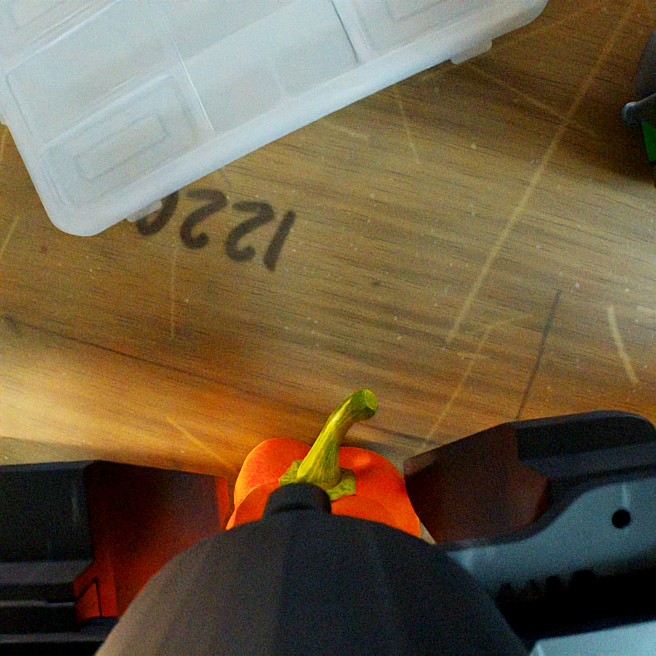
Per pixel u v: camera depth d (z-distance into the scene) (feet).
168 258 0.593
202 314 0.603
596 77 0.509
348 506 0.427
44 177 0.587
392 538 0.164
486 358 0.582
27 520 0.250
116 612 0.266
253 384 0.615
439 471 0.380
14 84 0.567
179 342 0.613
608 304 0.556
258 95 0.546
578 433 0.253
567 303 0.561
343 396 0.608
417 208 0.556
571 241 0.547
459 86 0.525
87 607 0.235
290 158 0.558
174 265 0.595
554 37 0.505
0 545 0.249
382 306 0.582
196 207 0.578
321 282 0.583
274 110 0.548
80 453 0.660
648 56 0.408
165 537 0.339
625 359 0.567
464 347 0.582
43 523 0.250
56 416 0.652
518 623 0.214
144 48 0.546
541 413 0.589
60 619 0.222
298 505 0.178
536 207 0.543
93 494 0.259
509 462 0.267
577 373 0.576
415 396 0.600
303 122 0.548
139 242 0.593
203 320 0.605
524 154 0.533
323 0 0.519
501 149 0.534
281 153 0.557
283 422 0.622
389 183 0.553
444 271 0.567
